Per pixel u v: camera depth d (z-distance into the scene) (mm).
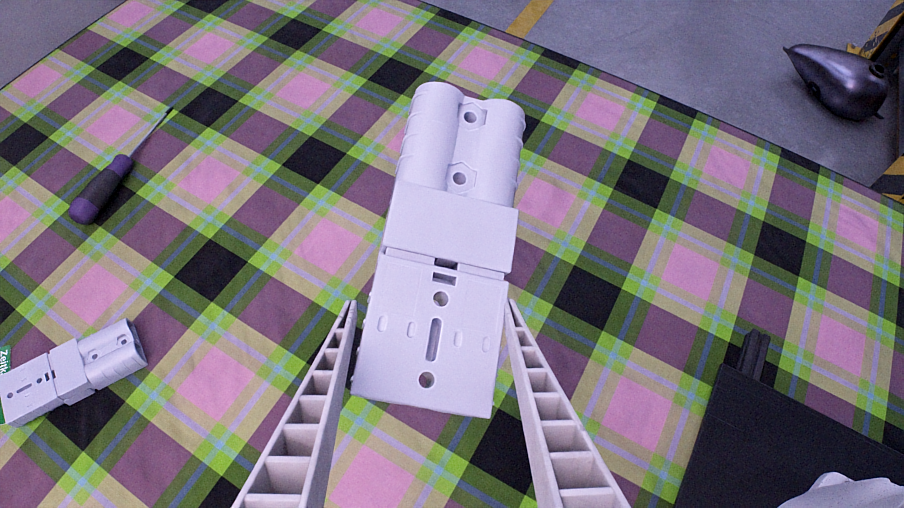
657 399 517
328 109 711
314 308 555
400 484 466
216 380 508
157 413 487
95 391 494
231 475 462
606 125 718
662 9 2214
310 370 168
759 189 670
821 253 620
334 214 620
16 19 948
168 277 566
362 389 188
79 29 1079
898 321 573
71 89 719
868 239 635
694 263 604
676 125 725
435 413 502
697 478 452
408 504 457
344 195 635
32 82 726
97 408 486
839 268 609
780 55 2094
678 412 510
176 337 530
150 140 671
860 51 2114
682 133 717
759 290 589
